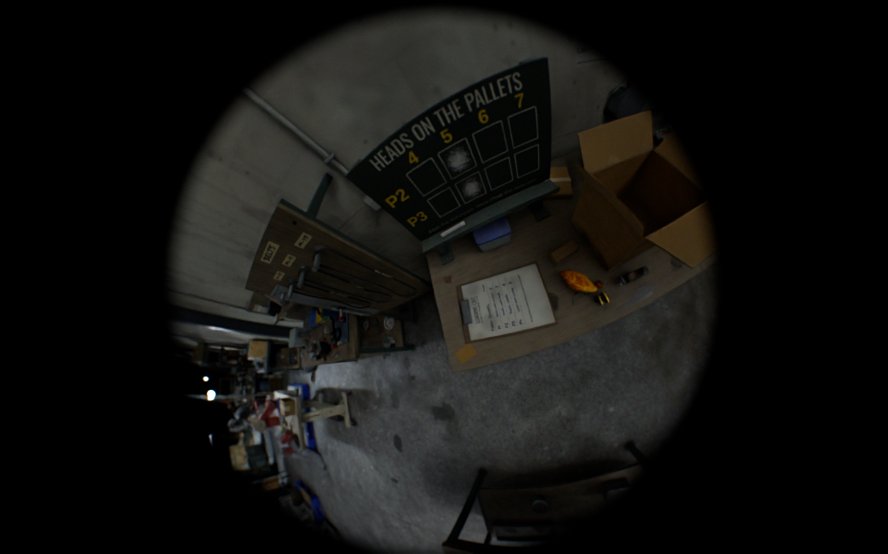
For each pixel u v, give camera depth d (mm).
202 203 291
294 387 2306
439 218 493
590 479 443
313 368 2263
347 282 602
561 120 421
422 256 1130
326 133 353
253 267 395
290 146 336
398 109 358
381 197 376
